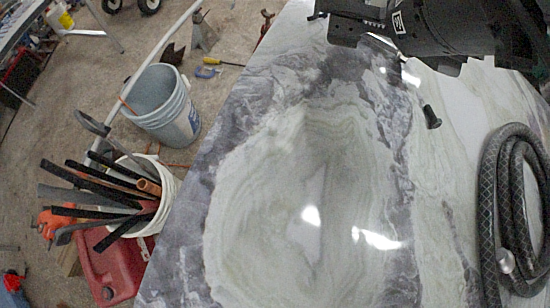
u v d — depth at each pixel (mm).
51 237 571
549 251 102
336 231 148
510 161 151
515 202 125
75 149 1052
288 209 153
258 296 132
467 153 171
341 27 144
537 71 580
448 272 133
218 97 1164
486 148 163
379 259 140
